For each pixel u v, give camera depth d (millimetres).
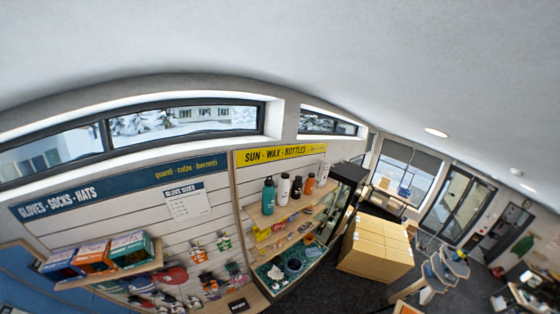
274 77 481
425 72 118
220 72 386
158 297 376
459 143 383
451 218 1513
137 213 331
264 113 852
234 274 773
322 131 1447
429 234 2056
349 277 1570
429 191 2229
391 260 1174
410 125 740
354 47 162
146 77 217
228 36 160
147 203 365
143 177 329
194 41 147
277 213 743
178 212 487
